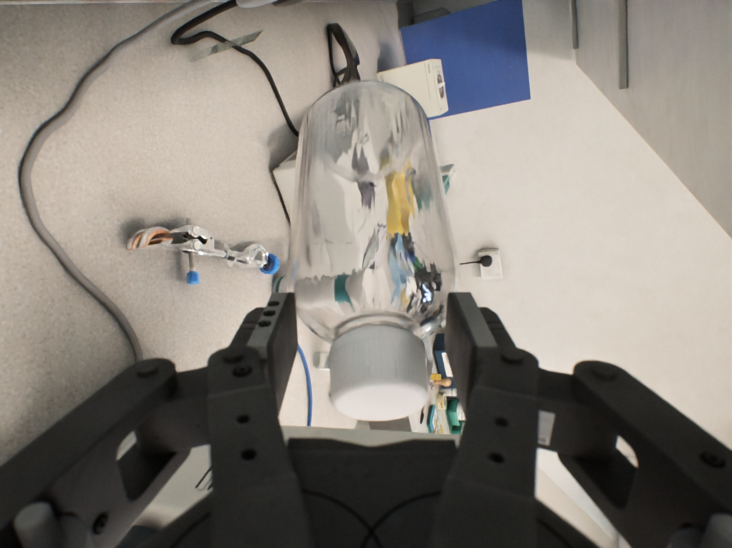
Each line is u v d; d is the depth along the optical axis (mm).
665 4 448
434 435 238
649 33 516
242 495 62
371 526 67
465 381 121
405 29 1213
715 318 1592
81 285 330
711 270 1519
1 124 287
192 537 66
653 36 501
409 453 81
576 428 100
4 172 287
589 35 995
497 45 1166
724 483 71
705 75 364
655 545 81
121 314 352
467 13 1152
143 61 399
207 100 475
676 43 427
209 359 109
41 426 296
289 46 649
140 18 399
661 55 478
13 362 283
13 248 288
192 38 452
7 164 289
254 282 527
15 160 293
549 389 103
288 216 610
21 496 72
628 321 1697
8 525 67
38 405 295
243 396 87
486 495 62
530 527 57
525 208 1611
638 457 84
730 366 1659
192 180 445
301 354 605
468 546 54
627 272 1610
